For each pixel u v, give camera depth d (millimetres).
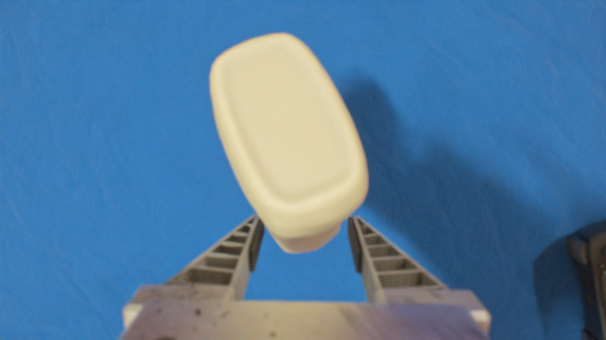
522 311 379
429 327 75
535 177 379
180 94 389
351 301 384
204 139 388
